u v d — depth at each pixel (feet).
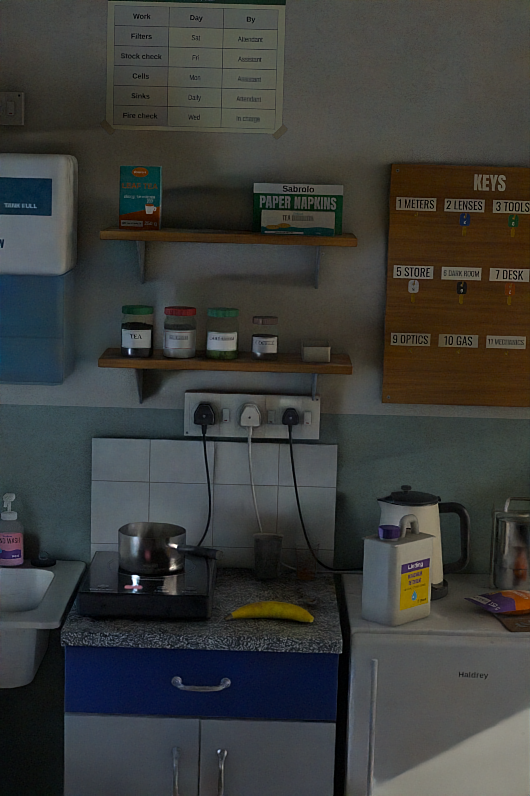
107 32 11.741
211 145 11.862
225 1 11.700
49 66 11.785
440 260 11.921
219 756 10.693
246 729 10.727
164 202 11.929
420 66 11.762
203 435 12.003
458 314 11.981
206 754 10.756
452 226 11.882
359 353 12.088
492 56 11.747
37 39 11.757
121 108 11.823
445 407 12.144
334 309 12.039
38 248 11.235
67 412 12.175
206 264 11.996
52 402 12.165
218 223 11.949
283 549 12.231
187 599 10.768
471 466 12.212
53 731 12.561
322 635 10.605
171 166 11.888
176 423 12.181
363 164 11.874
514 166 11.866
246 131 11.841
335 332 12.065
